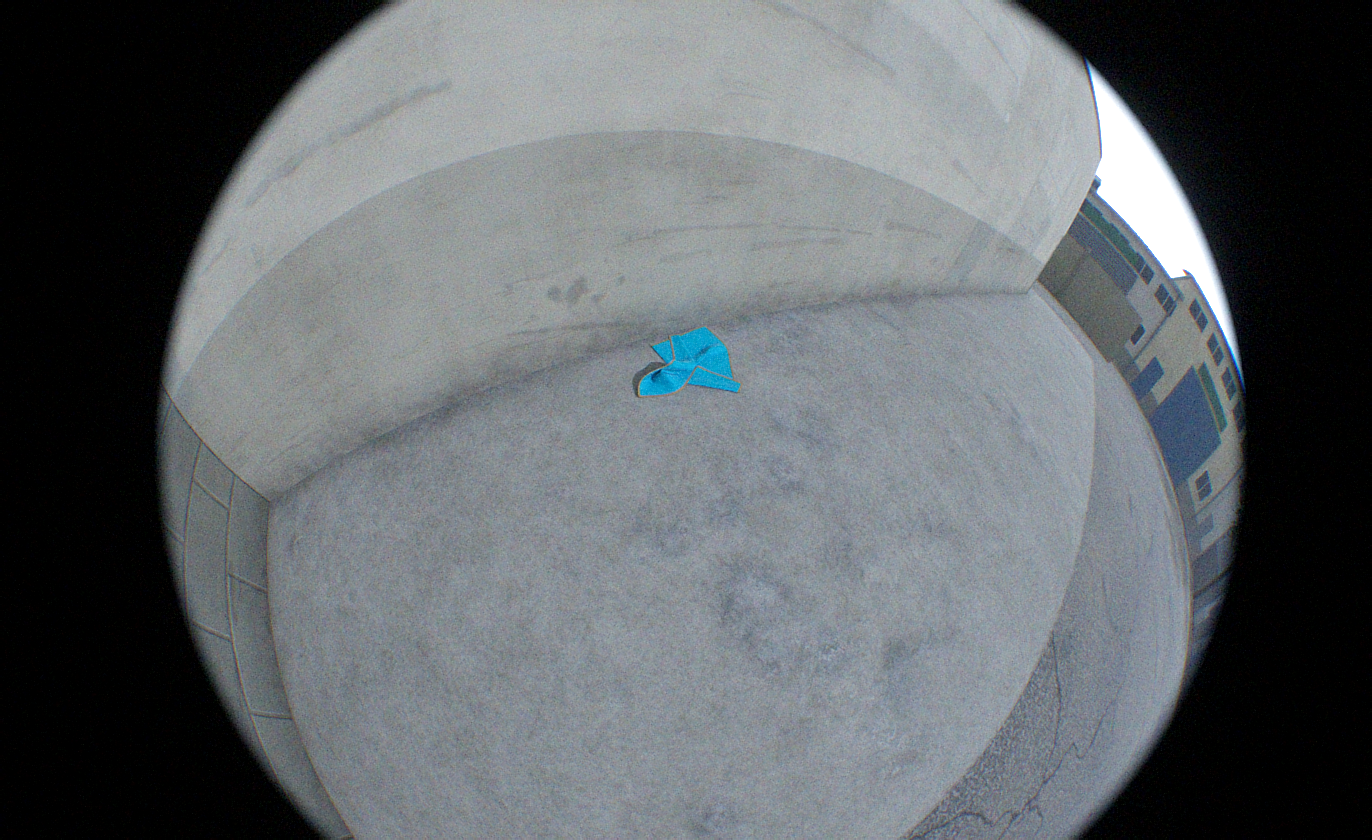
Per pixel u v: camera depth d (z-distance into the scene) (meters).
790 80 0.427
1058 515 0.882
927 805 0.348
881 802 0.377
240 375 0.205
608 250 0.677
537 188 0.471
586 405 0.822
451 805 0.258
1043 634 0.604
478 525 0.619
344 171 0.183
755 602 0.631
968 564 0.726
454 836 0.200
